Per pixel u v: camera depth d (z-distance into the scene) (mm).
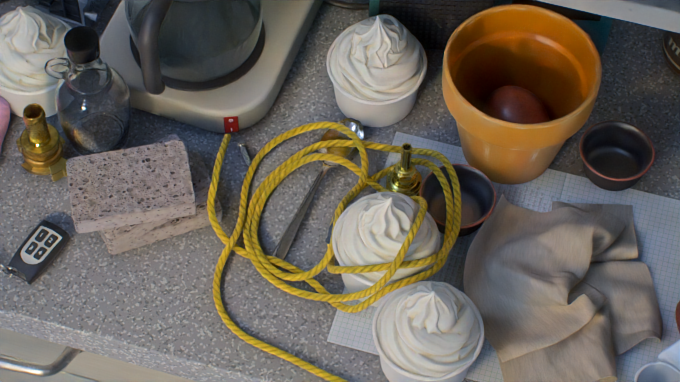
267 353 1458
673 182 1562
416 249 1439
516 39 1539
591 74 1491
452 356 1385
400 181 1518
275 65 1585
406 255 1426
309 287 1496
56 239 1507
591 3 1227
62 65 1558
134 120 1597
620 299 1483
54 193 1549
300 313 1481
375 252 1427
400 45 1534
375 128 1594
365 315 1479
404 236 1420
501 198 1508
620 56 1645
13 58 1534
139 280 1498
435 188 1533
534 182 1560
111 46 1596
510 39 1539
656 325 1461
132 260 1510
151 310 1481
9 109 1578
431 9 1567
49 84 1553
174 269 1505
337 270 1442
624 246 1504
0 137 1567
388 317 1396
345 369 1450
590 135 1551
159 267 1506
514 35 1537
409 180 1517
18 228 1528
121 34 1604
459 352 1387
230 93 1566
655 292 1493
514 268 1475
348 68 1540
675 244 1523
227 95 1564
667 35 1619
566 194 1553
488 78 1567
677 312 1447
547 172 1566
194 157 1525
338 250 1456
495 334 1458
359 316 1478
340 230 1464
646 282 1496
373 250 1427
